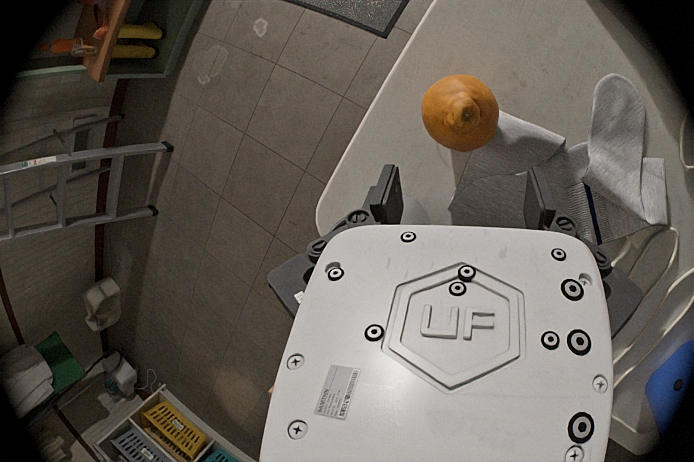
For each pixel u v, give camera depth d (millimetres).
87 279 1928
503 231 103
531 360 69
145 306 1935
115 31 762
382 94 314
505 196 297
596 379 60
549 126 263
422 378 73
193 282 1630
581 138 253
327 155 1140
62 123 1121
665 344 263
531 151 268
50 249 1446
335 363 83
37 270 1387
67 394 1991
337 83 1036
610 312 90
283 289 137
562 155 261
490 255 97
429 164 322
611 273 102
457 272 95
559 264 88
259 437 1978
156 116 1370
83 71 843
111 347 2536
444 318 85
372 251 110
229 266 1486
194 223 1484
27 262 1278
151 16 1079
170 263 1659
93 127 1277
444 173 320
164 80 1284
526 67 251
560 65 235
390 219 162
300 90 1089
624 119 222
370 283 100
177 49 1173
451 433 61
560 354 67
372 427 67
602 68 216
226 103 1210
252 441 2044
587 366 63
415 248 106
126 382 2188
